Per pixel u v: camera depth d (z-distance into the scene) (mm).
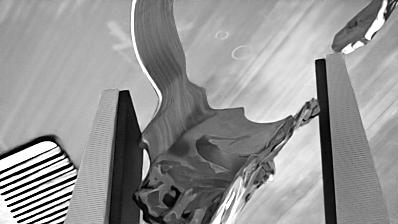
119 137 180
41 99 228
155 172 184
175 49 199
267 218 304
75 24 211
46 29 210
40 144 239
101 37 216
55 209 265
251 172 128
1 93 222
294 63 243
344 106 172
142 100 239
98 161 176
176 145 192
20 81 221
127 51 223
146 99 239
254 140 183
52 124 237
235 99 249
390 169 301
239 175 127
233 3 219
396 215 328
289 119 140
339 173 163
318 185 299
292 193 296
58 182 255
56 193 259
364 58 250
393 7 187
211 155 189
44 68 220
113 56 223
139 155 190
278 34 233
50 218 268
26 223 268
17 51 213
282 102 256
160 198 178
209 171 184
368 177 161
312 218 313
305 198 303
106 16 211
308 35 236
